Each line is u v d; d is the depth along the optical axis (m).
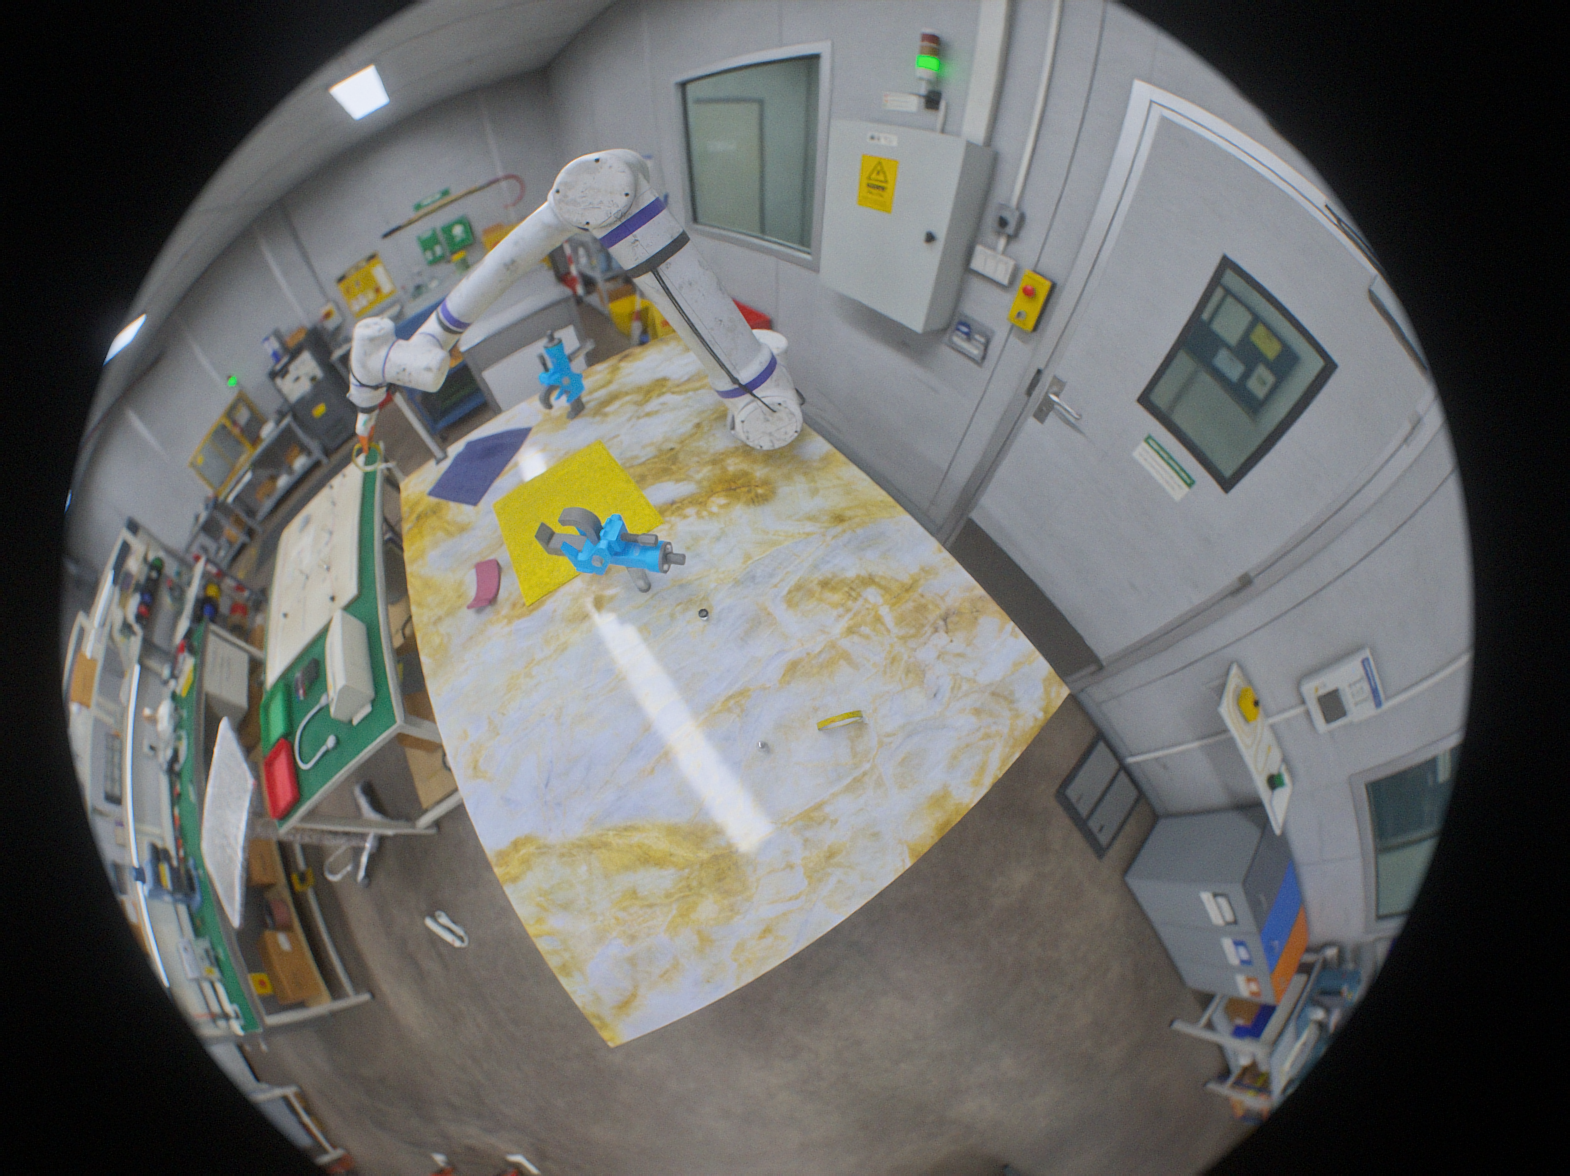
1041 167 0.492
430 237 2.052
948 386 1.365
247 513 2.236
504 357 1.638
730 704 0.800
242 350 1.125
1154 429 0.765
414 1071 0.668
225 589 1.966
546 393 1.033
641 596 0.902
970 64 0.309
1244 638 0.731
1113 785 1.408
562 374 1.023
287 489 2.530
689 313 0.609
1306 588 0.465
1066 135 0.351
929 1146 0.679
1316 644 0.457
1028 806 1.421
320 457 2.452
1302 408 0.299
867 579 0.919
